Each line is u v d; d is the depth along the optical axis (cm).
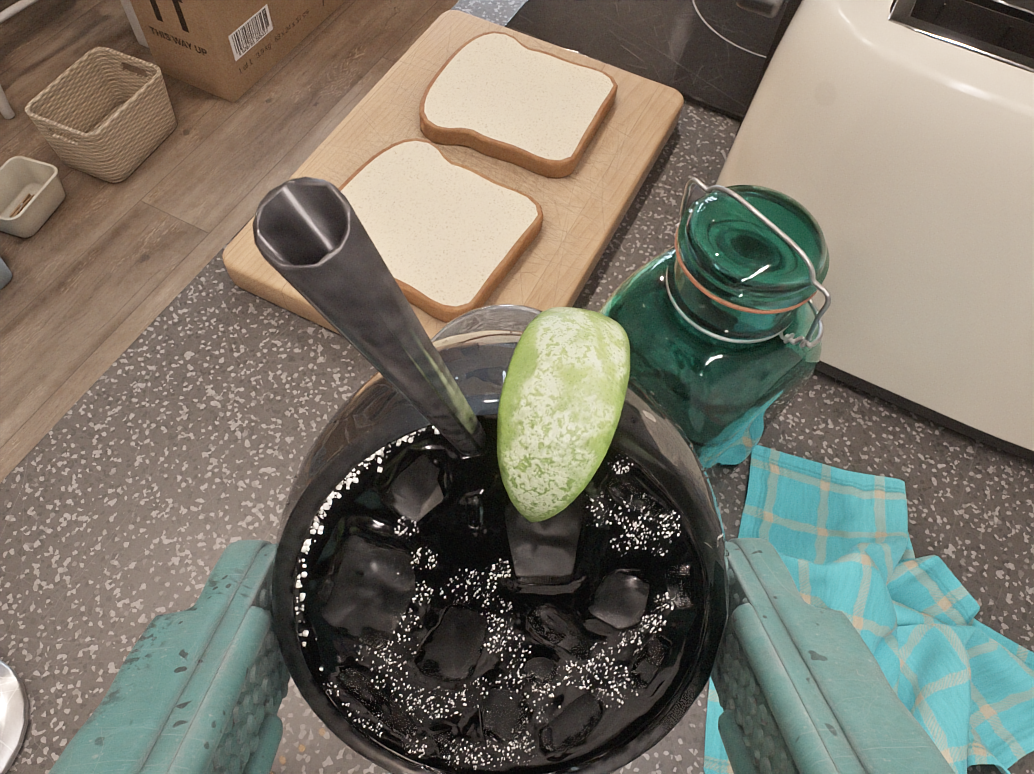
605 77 51.3
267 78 188.5
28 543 36.9
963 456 42.1
